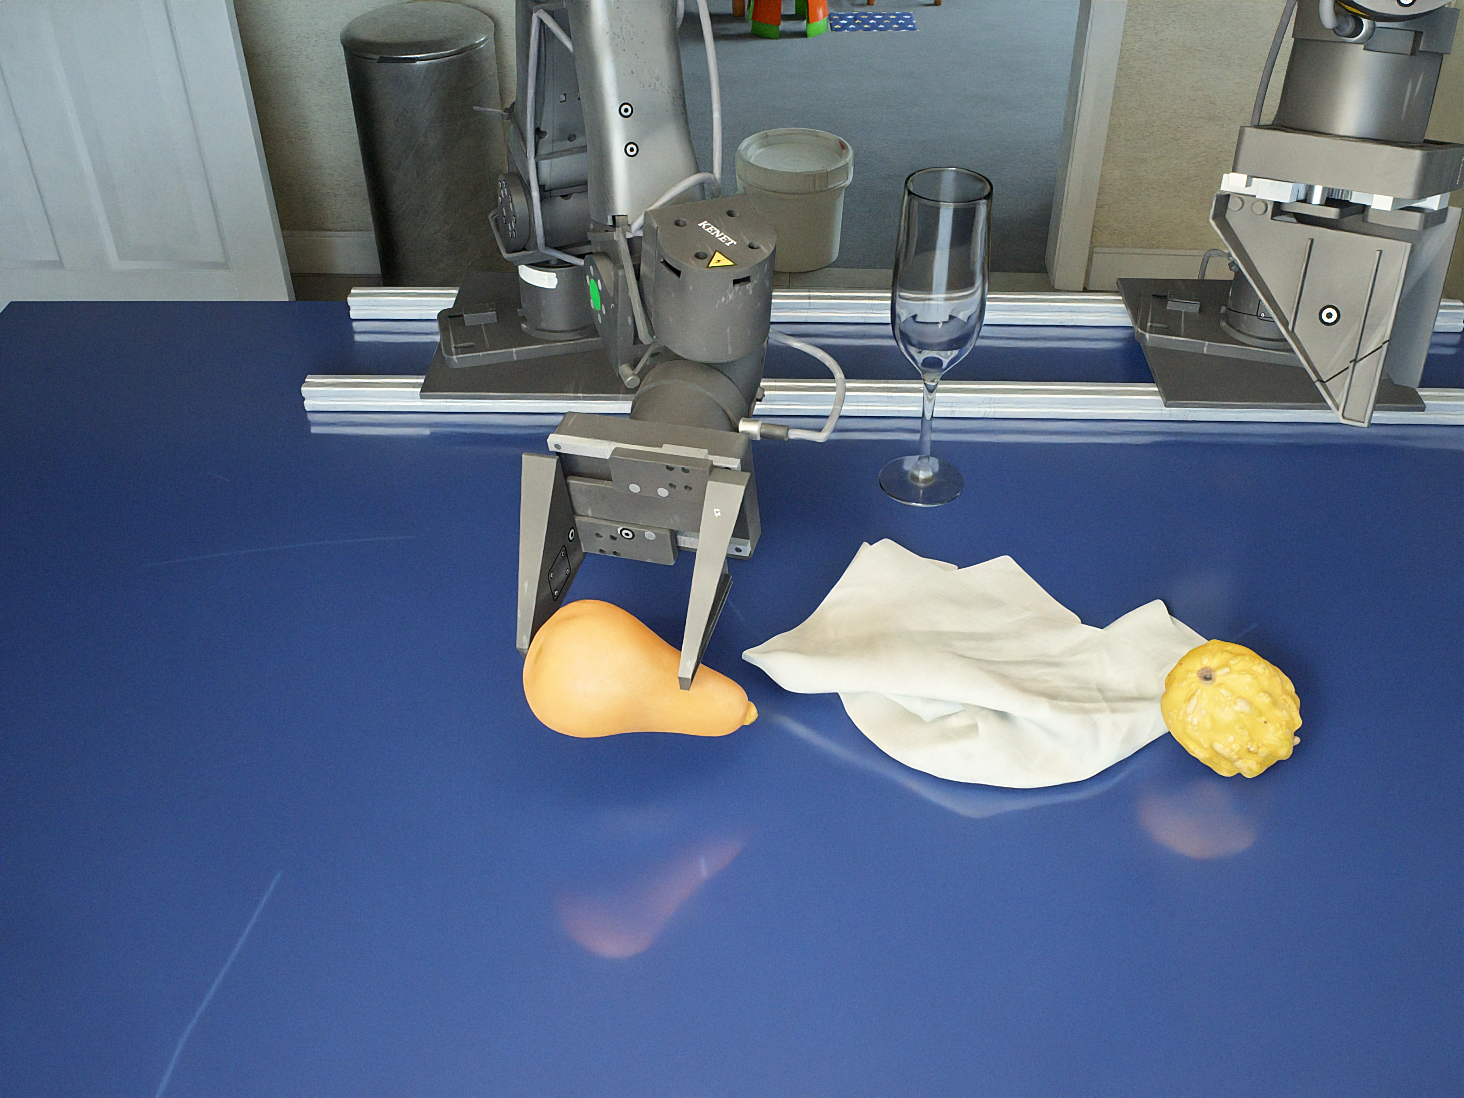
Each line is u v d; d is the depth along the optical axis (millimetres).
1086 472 968
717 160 784
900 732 760
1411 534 912
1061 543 906
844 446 994
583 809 733
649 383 741
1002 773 731
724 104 3953
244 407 1040
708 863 705
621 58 748
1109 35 2731
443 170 2671
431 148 2639
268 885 695
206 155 2550
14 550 907
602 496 715
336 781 749
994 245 3252
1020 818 726
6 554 904
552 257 1012
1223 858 704
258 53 2869
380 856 709
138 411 1037
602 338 821
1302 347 553
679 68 764
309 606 862
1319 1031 626
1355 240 533
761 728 779
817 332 1121
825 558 896
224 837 719
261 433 1013
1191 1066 613
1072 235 3000
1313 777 746
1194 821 724
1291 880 693
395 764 759
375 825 725
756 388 777
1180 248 3020
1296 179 539
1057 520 926
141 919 678
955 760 733
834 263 3184
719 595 707
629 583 877
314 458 987
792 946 666
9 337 1127
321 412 1034
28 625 849
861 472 969
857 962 658
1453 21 532
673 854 710
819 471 971
